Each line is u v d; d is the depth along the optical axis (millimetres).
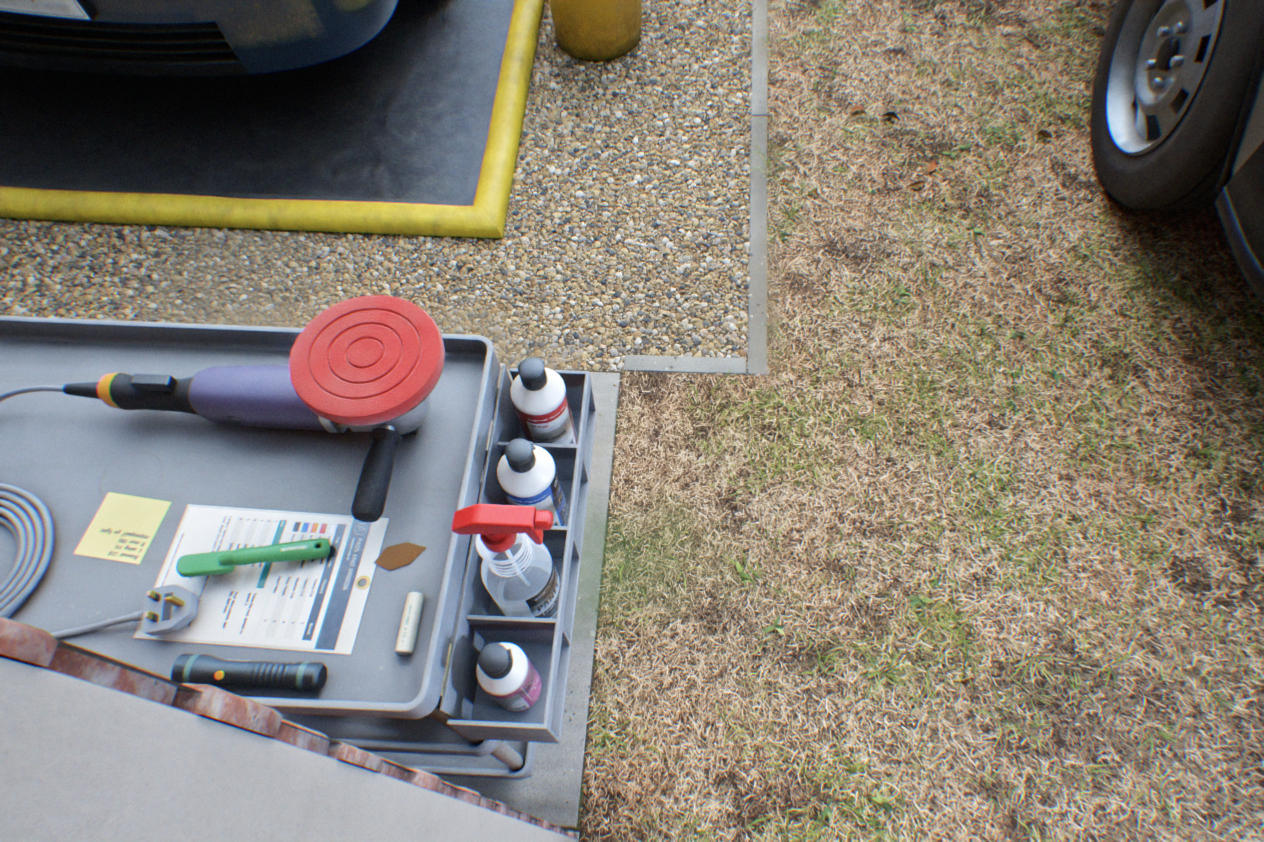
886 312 2038
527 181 2288
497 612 1033
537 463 948
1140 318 1999
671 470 1850
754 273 2107
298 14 2044
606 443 1884
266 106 2450
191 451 996
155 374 965
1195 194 1875
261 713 363
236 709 343
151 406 982
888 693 1603
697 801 1526
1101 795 1513
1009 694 1584
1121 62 2117
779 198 2228
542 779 1550
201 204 2217
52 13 1974
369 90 2472
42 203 2239
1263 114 1579
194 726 318
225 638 885
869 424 1864
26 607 911
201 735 323
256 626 890
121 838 283
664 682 1628
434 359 874
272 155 2354
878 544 1749
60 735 254
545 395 998
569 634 1016
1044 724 1567
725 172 2285
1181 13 1904
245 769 356
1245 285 2035
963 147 2281
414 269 2153
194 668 840
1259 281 1597
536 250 2175
